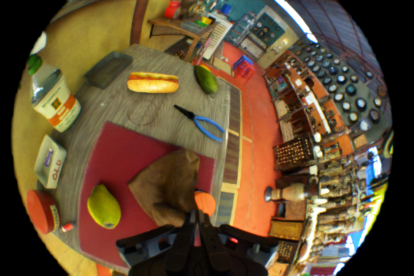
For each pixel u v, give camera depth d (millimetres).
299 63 2247
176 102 318
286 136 2026
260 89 2659
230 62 2466
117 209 128
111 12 124
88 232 91
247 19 2454
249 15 2275
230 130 1470
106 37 199
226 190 1119
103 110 208
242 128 1610
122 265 89
